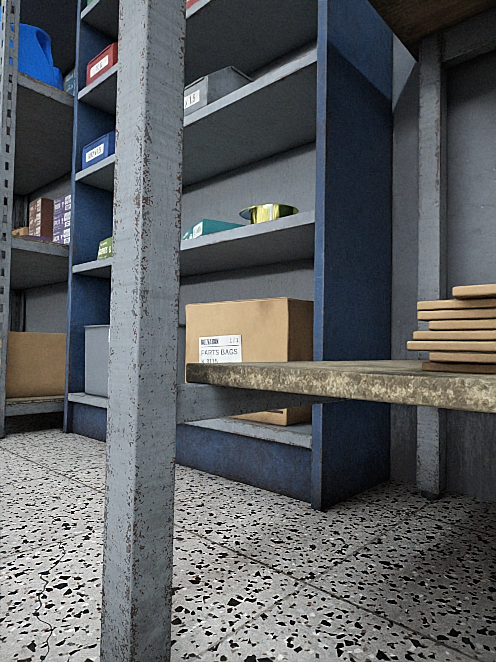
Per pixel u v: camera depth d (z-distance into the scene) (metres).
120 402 0.337
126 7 0.353
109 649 0.334
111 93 1.316
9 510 0.702
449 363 0.319
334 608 0.453
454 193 0.859
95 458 1.036
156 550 0.336
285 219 0.796
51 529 0.633
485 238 0.819
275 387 0.338
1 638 0.397
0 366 1.231
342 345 0.776
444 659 0.381
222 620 0.429
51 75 1.494
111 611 0.334
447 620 0.436
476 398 0.244
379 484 0.877
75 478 0.878
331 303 0.751
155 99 0.339
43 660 0.370
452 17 0.781
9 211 1.252
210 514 0.702
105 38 1.424
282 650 0.388
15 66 1.268
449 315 0.315
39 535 0.612
